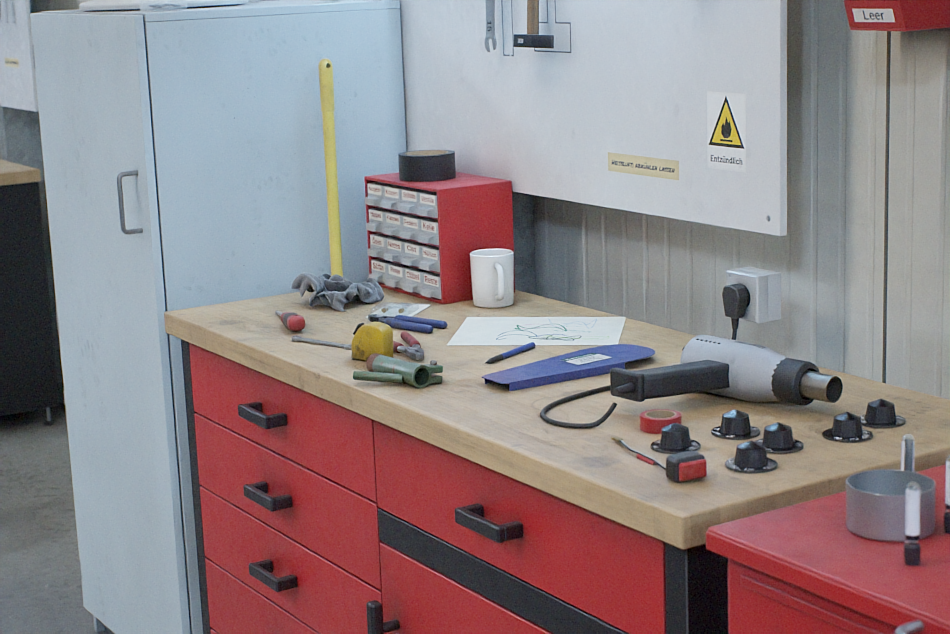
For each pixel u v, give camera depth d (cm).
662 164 275.9
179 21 314.3
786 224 255.1
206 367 304.6
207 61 318.5
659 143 275.8
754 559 173.2
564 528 212.9
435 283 310.9
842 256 267.7
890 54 253.6
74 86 342.1
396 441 247.4
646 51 275.3
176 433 327.7
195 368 309.1
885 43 253.4
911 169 252.8
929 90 247.5
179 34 314.7
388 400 243.7
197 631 336.4
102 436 358.6
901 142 253.6
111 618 371.1
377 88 338.8
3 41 559.8
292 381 269.9
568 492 207.3
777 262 280.6
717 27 259.8
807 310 276.1
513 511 222.7
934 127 247.7
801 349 278.7
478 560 232.5
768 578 174.5
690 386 230.8
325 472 269.1
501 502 224.9
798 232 275.3
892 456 207.7
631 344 272.5
